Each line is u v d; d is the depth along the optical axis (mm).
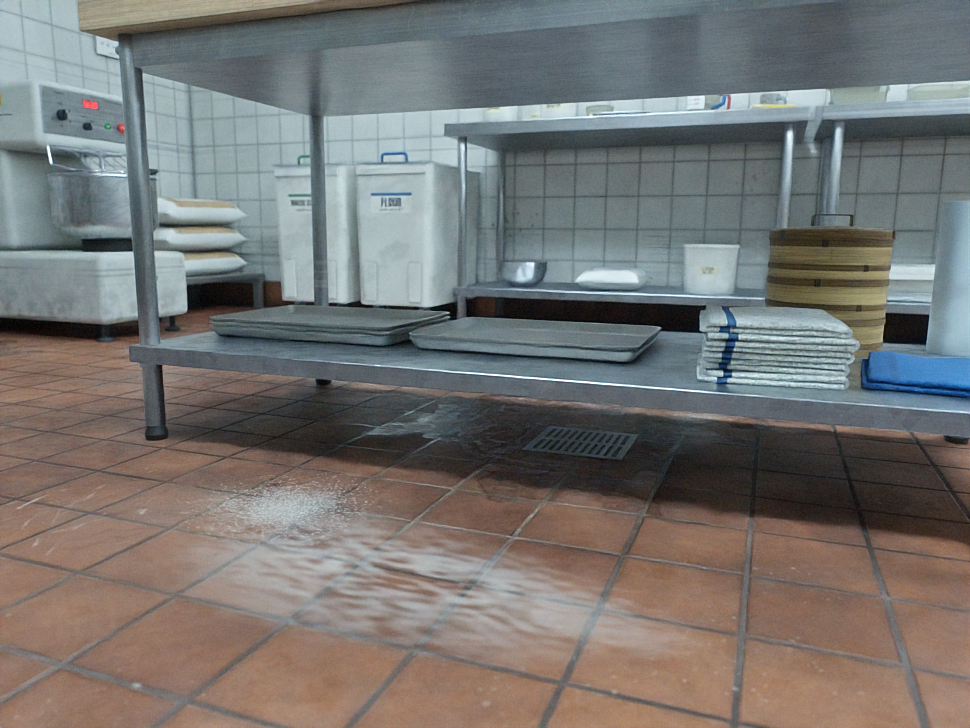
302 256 3481
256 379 2221
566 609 875
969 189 3016
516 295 3156
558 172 3608
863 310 1423
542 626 836
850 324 1426
